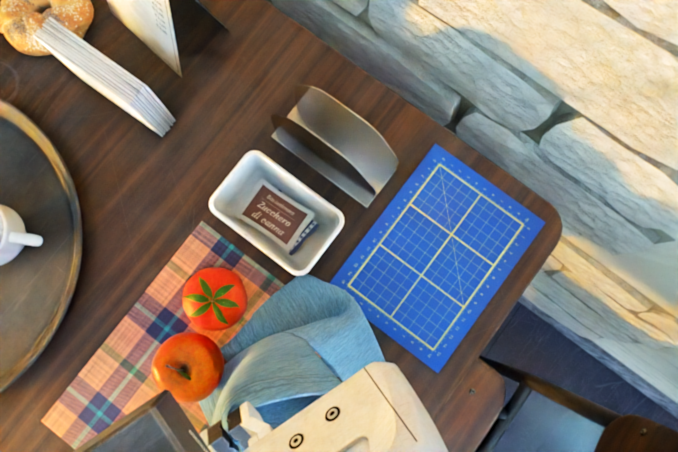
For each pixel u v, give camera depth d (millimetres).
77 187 516
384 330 493
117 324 497
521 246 504
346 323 455
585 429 1200
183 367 445
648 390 1153
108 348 492
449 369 491
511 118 550
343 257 505
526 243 504
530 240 504
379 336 495
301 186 465
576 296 932
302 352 387
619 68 387
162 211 512
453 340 492
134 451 181
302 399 379
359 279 500
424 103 646
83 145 522
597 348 1139
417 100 653
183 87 530
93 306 500
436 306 496
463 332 493
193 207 513
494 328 496
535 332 1230
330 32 647
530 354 1223
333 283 499
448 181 513
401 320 494
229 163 519
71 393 487
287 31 538
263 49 535
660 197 488
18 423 485
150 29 498
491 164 518
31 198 510
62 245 504
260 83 530
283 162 519
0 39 538
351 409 243
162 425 182
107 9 542
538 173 610
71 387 487
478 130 614
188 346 441
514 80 482
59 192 511
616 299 808
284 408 363
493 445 776
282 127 484
